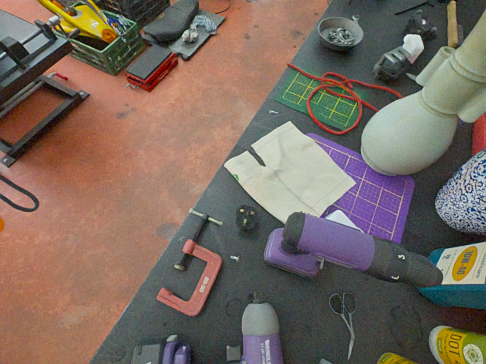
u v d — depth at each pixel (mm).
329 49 802
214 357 432
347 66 768
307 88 719
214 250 512
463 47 368
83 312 1192
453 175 511
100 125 1683
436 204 561
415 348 445
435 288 442
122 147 1610
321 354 438
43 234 1351
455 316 470
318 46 807
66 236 1349
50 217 1394
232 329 451
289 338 447
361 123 670
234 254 510
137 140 1637
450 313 472
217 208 553
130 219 1400
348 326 455
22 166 1530
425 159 490
